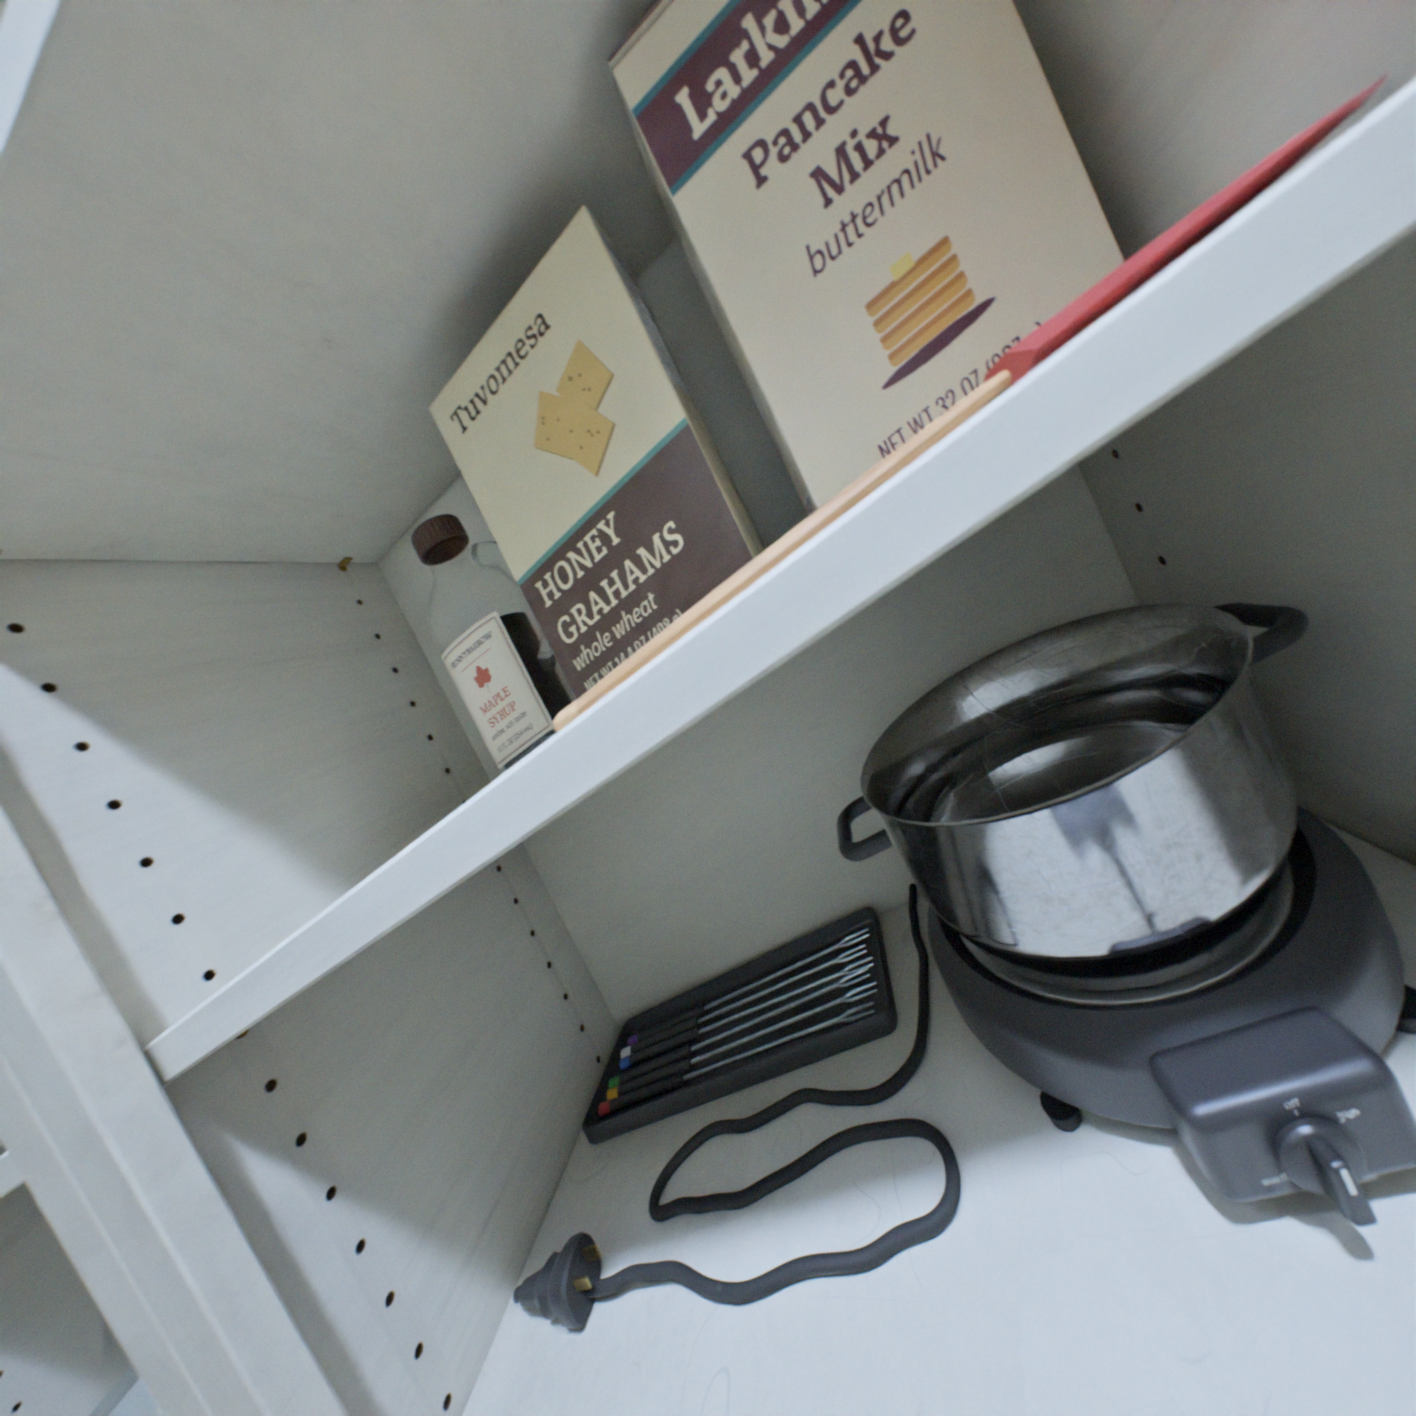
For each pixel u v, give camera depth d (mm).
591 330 249
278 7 162
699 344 369
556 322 254
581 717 136
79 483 247
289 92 180
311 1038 286
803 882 422
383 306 267
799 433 223
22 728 239
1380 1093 143
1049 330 125
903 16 194
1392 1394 128
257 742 325
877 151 202
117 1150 199
